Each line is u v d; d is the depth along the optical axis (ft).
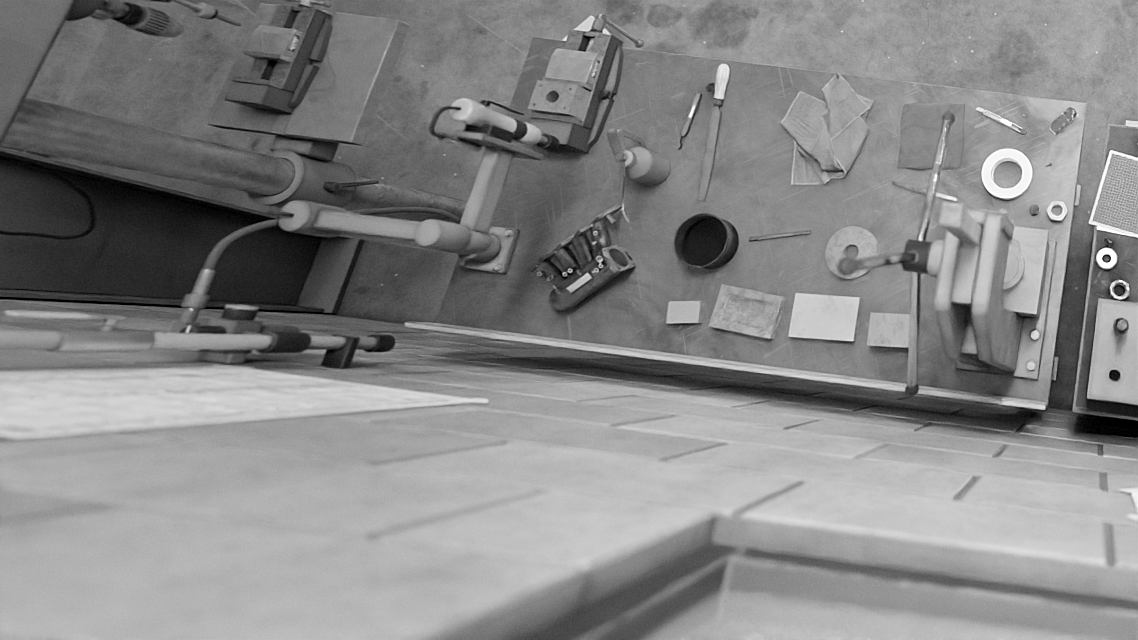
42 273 6.402
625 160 5.588
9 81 4.052
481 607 1.571
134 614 1.365
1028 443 5.211
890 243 5.881
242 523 1.873
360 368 4.715
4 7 4.002
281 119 5.687
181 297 7.393
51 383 3.136
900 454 4.091
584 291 5.587
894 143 6.090
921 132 6.089
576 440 3.379
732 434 4.051
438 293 8.579
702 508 2.546
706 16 9.491
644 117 6.128
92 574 1.499
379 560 1.748
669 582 2.093
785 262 5.836
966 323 4.288
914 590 2.349
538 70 6.224
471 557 1.837
